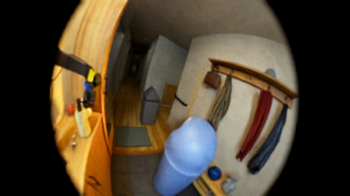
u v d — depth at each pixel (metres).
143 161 1.022
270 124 0.352
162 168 0.583
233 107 0.854
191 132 0.486
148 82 2.640
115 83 2.083
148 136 1.572
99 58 0.347
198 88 1.450
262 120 0.416
